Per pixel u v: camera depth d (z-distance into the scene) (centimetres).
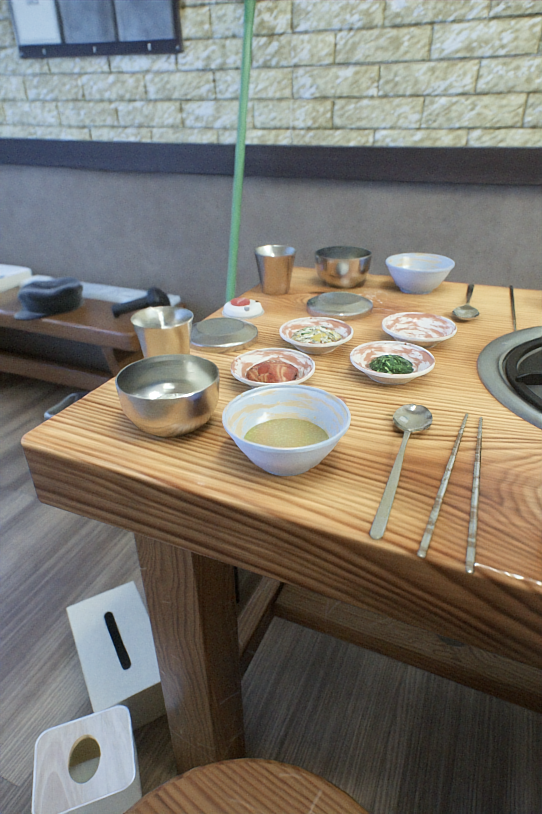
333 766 93.9
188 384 58.7
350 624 97.6
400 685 106.4
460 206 134.3
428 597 41.3
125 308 160.4
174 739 85.1
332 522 42.4
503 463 49.0
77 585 129.4
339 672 108.9
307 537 43.6
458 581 39.3
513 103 120.7
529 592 37.2
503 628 39.7
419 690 105.5
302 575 46.0
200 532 48.9
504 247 134.7
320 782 51.8
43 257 198.4
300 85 136.4
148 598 69.0
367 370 61.1
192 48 142.9
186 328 62.3
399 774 92.8
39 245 196.5
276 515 43.9
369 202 142.6
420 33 121.7
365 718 100.9
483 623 40.2
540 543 40.2
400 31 123.1
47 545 141.3
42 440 53.3
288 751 96.0
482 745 96.8
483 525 41.9
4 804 90.0
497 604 38.9
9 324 173.0
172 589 65.8
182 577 63.8
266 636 116.3
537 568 38.1
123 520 52.9
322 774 92.8
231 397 60.7
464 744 96.9
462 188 132.3
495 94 121.9
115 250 183.7
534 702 86.5
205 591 65.4
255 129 146.6
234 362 63.7
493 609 39.2
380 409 57.9
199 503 47.1
